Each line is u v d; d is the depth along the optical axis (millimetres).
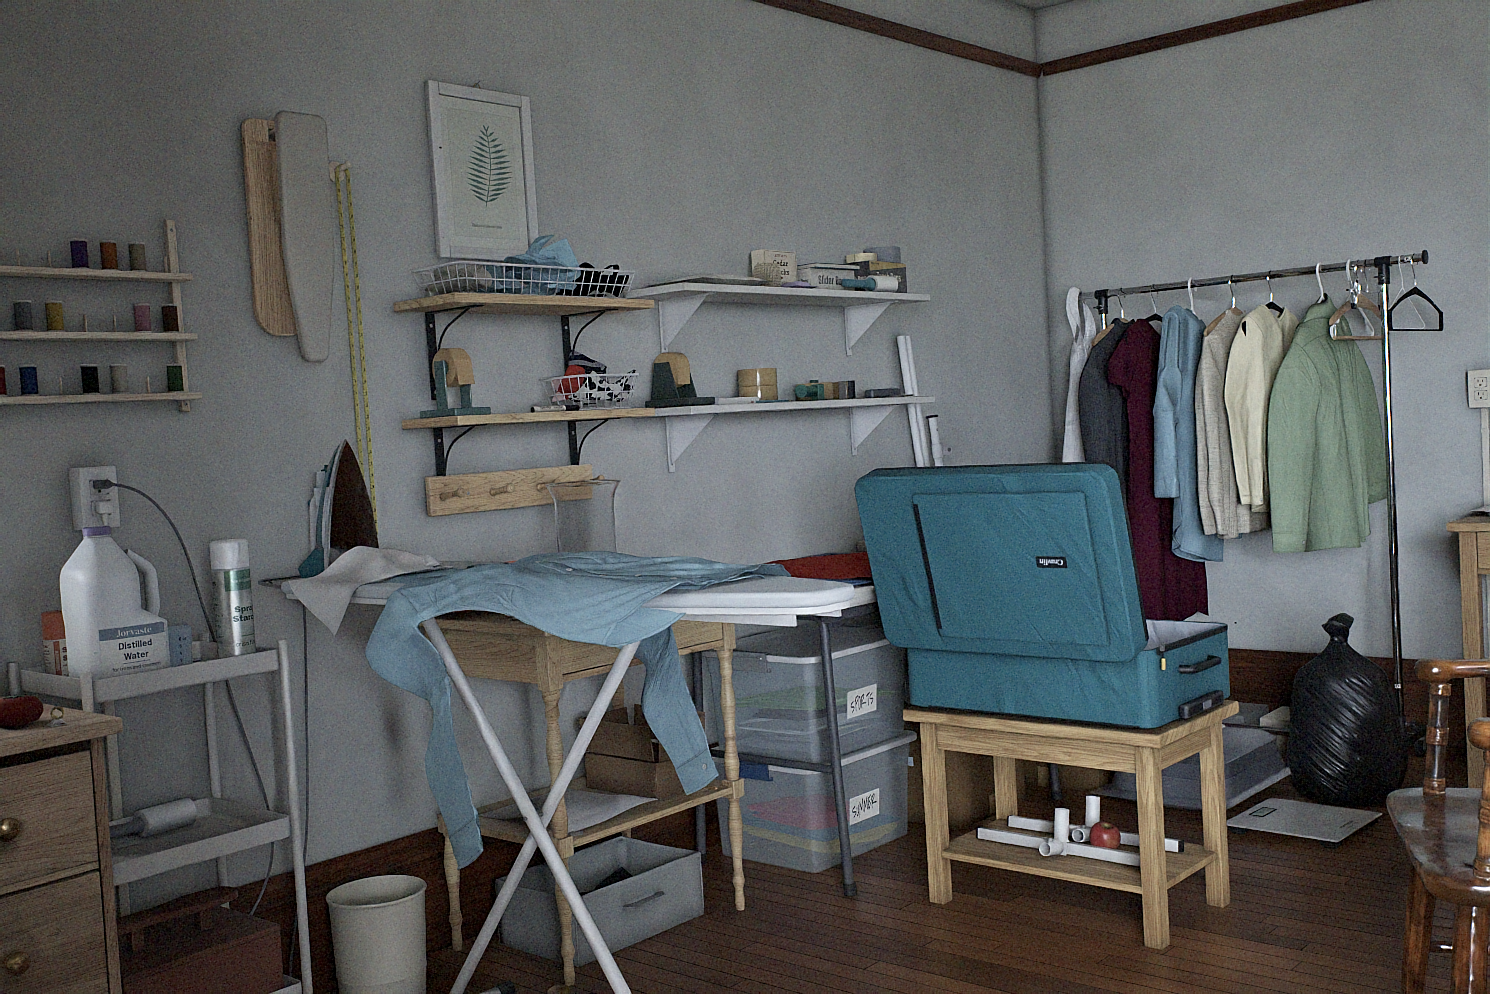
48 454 2711
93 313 2776
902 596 3285
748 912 3450
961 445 5017
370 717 3225
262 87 3046
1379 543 4751
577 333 3695
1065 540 2953
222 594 2651
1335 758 3971
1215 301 5045
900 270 4487
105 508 2724
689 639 3332
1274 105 4864
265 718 3035
